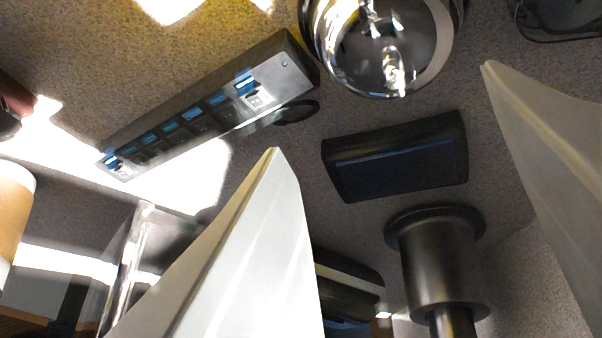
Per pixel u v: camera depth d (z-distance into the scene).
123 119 0.278
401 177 0.288
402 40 0.171
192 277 0.066
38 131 0.290
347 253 0.422
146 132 0.255
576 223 0.053
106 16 0.216
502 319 0.369
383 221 0.370
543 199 0.067
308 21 0.203
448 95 0.251
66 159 0.315
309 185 0.330
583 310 0.070
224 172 0.321
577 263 0.061
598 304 0.058
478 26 0.214
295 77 0.217
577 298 0.071
